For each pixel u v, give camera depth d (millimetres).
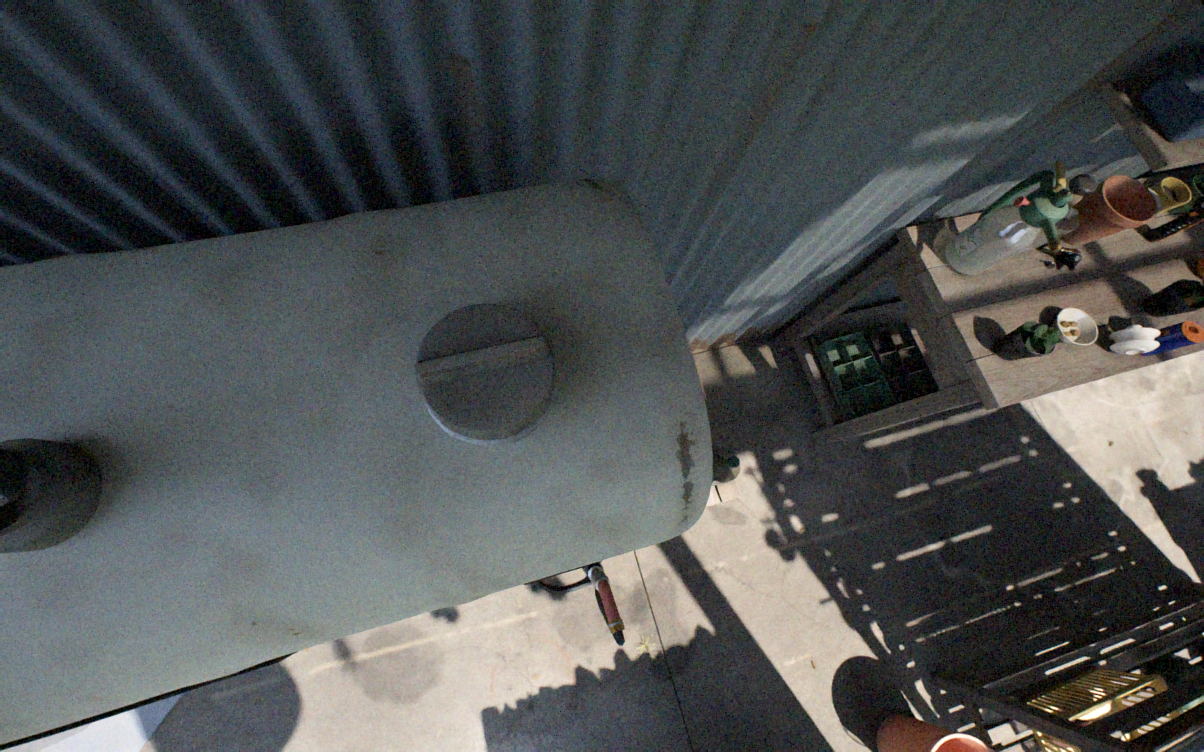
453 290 407
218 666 419
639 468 409
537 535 413
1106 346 1209
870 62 688
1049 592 1840
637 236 443
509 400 346
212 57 439
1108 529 1942
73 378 353
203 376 362
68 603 329
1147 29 773
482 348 331
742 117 723
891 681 1684
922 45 683
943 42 673
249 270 399
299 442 358
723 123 706
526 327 362
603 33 532
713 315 1558
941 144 936
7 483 273
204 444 350
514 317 364
